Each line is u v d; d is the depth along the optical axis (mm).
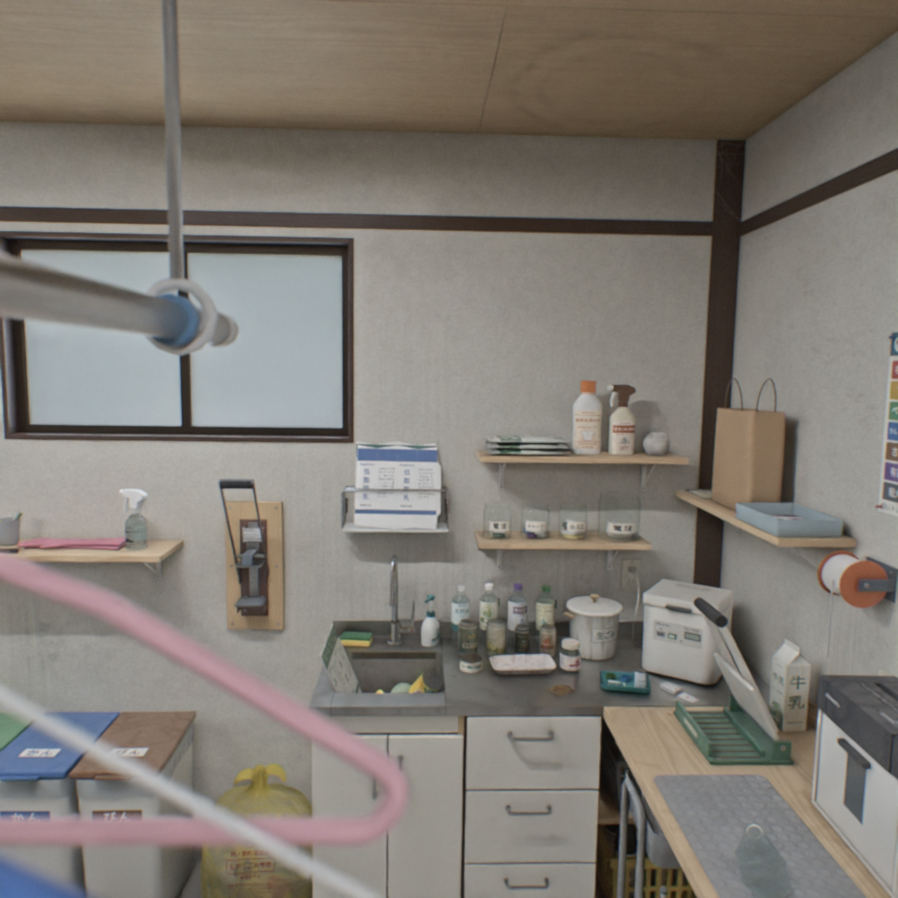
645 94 2080
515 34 1723
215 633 2608
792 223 2153
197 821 242
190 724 2528
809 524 1825
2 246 2448
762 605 2317
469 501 2584
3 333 2460
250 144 2423
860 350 1810
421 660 2489
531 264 2498
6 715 2546
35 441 2510
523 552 2612
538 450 2406
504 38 1744
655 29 1688
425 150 2444
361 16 1646
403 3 1585
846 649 1857
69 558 2328
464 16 1639
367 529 2467
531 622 2628
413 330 2510
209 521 2561
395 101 2162
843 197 1891
